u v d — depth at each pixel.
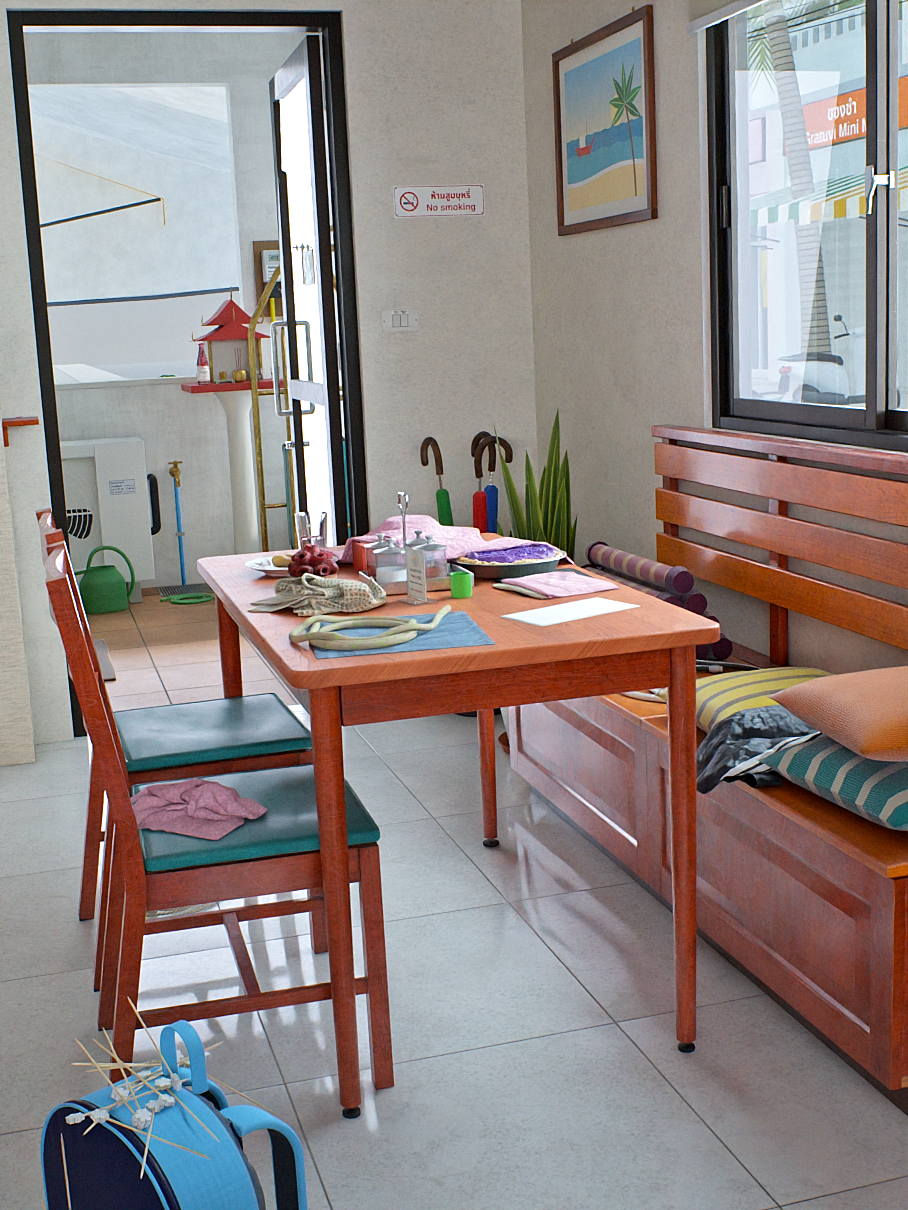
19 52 4.283
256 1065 2.534
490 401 4.839
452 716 4.714
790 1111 2.308
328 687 2.208
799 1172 2.142
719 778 2.550
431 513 4.846
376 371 4.715
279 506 6.948
